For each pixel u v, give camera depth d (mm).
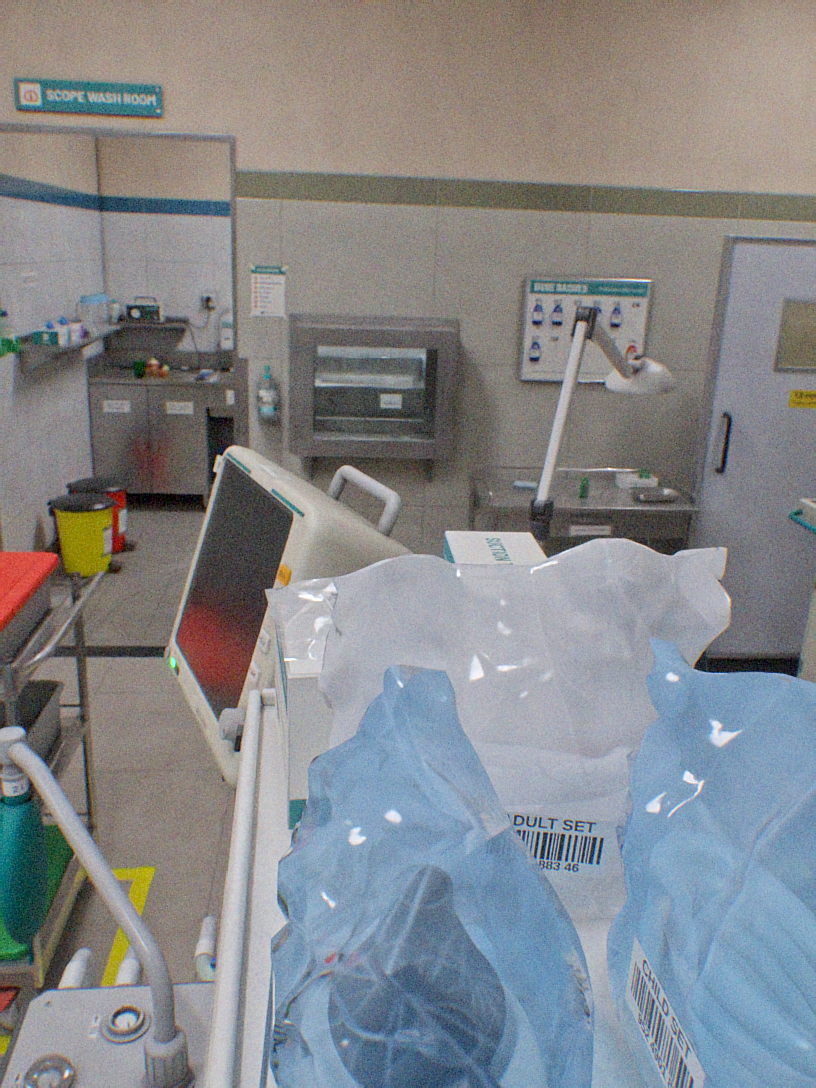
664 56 3540
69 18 3359
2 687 1907
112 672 3951
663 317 3828
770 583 3895
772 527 3820
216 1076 400
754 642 3972
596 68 3535
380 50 3463
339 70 3473
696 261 3771
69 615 2073
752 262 3495
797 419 3691
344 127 3533
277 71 3459
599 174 3650
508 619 498
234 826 597
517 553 657
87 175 5963
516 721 490
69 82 3405
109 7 3358
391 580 482
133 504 6469
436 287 3727
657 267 3767
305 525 852
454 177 3614
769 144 3663
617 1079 420
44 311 5079
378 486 1000
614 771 480
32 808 1250
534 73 3525
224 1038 419
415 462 3934
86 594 2199
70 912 2538
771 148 3668
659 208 3699
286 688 571
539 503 1970
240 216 3594
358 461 3915
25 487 4798
